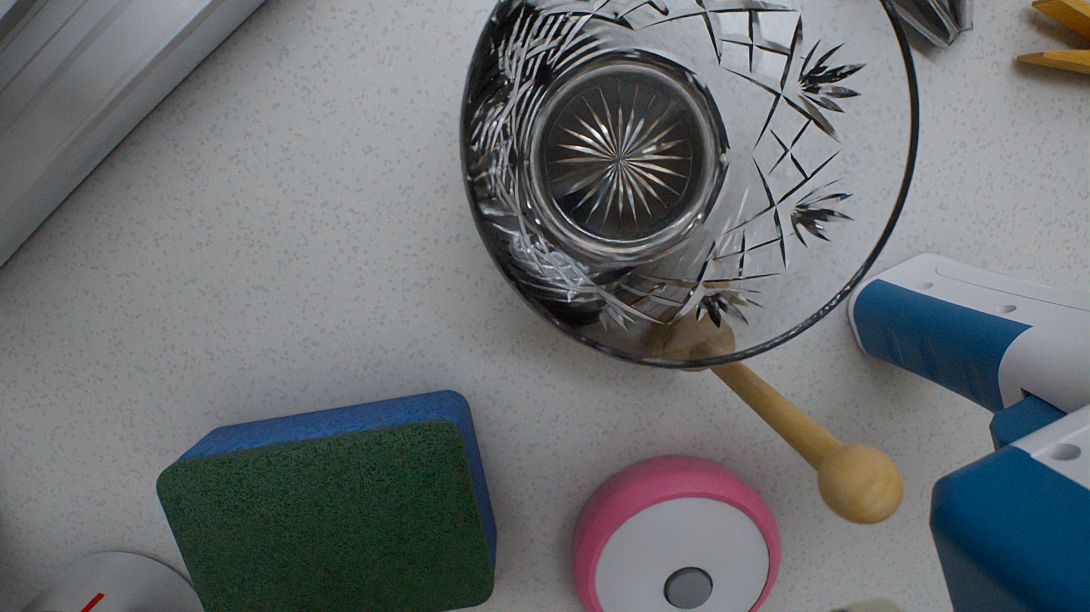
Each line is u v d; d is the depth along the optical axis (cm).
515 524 20.2
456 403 17.8
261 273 17.7
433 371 18.7
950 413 20.0
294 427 17.4
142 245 17.3
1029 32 16.8
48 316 17.7
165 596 18.9
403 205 17.4
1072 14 15.9
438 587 17.0
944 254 18.5
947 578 8.9
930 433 20.1
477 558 16.8
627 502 18.1
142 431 18.8
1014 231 18.4
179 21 14.2
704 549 17.8
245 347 18.3
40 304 17.6
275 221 17.3
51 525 19.6
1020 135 17.6
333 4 15.9
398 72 16.4
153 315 17.9
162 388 18.5
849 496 8.0
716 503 18.0
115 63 14.4
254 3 15.4
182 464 15.9
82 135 14.9
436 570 16.9
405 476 16.1
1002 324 13.0
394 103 16.7
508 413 19.2
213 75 16.2
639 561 17.9
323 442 15.9
